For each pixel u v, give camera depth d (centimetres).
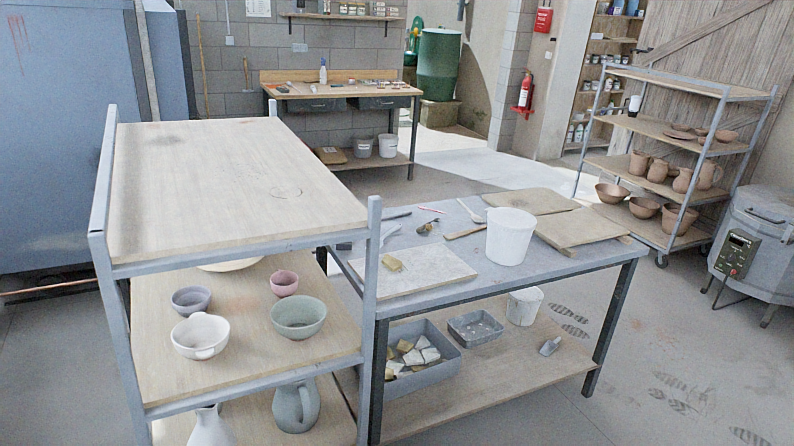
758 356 277.2
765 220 282.6
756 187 316.4
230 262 156.4
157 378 111.3
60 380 226.7
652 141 431.4
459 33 644.3
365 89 443.3
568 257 189.4
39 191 223.9
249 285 147.1
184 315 130.6
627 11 567.6
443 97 673.8
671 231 370.7
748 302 328.2
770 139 352.3
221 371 114.6
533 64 557.5
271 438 141.8
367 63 481.8
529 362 227.6
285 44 440.3
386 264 170.0
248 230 101.2
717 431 225.8
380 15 453.7
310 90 422.8
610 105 612.6
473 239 197.8
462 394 206.7
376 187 469.2
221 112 441.5
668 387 249.7
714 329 297.8
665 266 358.2
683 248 360.3
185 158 137.4
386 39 479.7
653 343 281.4
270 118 182.4
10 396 216.5
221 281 148.0
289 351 122.3
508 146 608.7
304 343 125.3
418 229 198.0
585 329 289.0
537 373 221.3
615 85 599.0
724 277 310.1
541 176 530.3
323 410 152.3
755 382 257.5
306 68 457.8
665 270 360.2
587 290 328.1
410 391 204.6
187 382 110.8
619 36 587.7
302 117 476.6
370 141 477.0
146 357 117.0
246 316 133.7
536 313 251.2
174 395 107.2
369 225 108.4
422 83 670.8
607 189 435.4
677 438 220.6
